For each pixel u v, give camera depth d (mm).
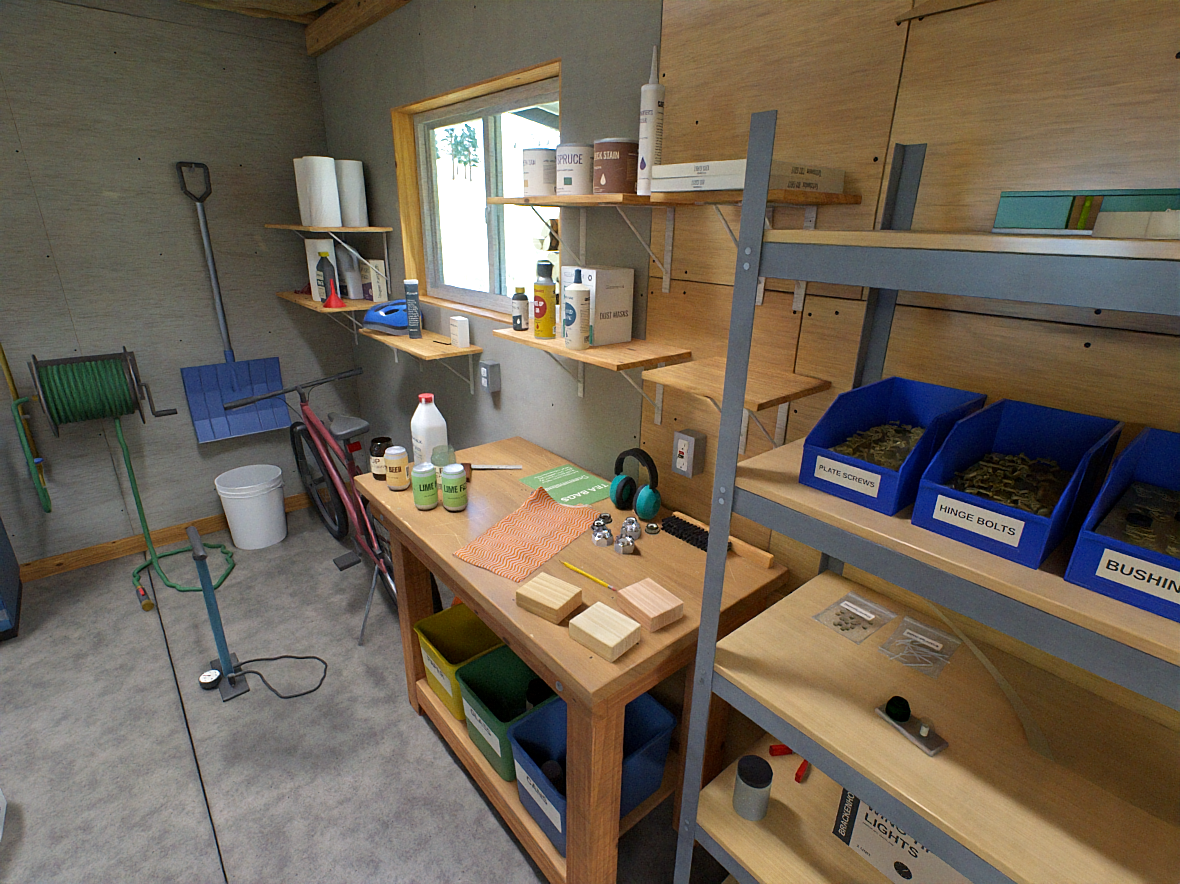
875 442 944
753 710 988
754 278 806
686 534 1506
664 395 1609
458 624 2069
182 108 2694
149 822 1716
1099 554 626
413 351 2237
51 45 2381
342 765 1905
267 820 1728
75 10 2396
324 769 1891
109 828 1698
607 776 1261
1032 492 761
